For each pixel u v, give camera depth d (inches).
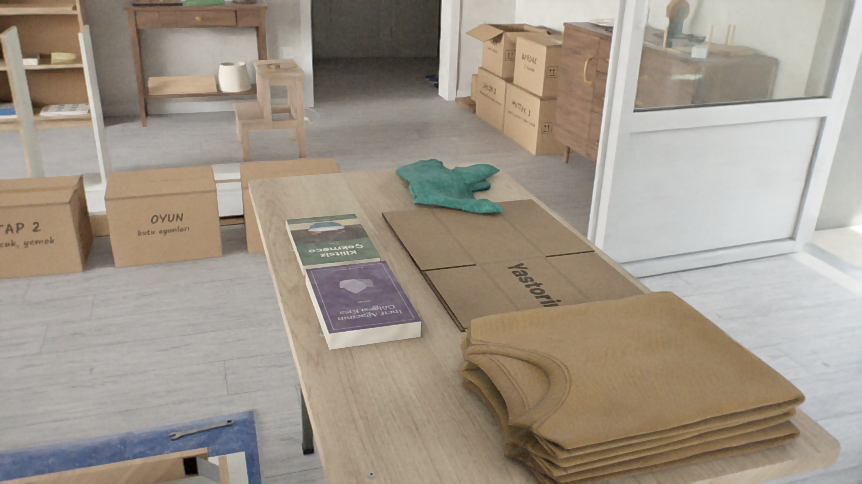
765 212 122.08
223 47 201.08
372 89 238.07
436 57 294.76
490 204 58.85
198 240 117.97
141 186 115.93
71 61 183.06
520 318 39.45
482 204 59.26
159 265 117.00
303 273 48.72
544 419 31.97
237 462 74.26
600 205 110.79
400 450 33.15
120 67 195.35
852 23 111.41
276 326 100.76
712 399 33.08
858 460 78.41
